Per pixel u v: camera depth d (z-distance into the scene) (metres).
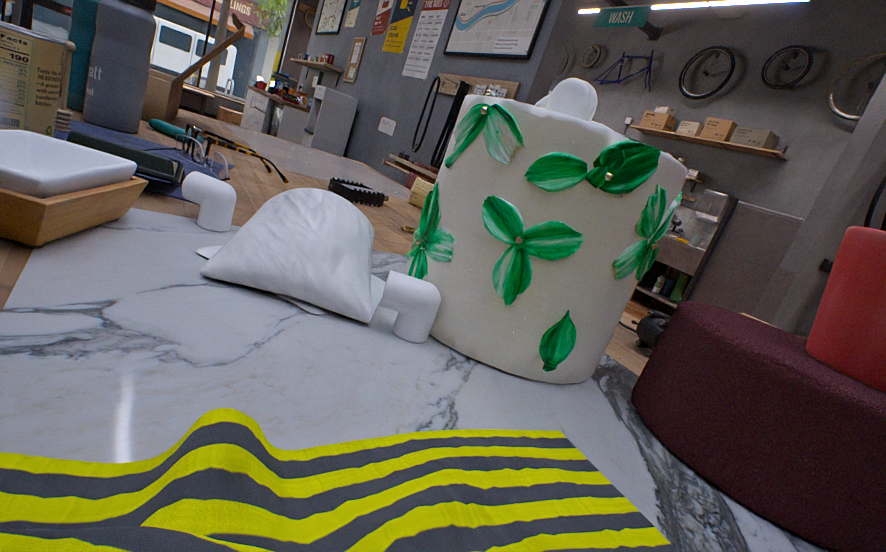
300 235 0.354
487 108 0.346
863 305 0.303
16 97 0.496
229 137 1.074
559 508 0.226
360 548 0.163
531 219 0.330
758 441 0.284
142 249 0.347
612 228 0.332
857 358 0.306
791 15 5.312
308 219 0.364
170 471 0.153
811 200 4.924
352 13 4.921
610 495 0.251
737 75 5.701
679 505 0.267
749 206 3.551
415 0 3.798
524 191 0.329
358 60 4.583
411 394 0.282
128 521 0.142
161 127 0.820
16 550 0.113
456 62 3.187
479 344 0.354
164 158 0.472
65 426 0.177
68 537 0.118
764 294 3.152
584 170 0.317
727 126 5.455
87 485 0.156
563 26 2.513
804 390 0.272
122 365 0.219
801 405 0.272
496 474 0.231
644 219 0.339
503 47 2.770
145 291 0.291
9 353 0.202
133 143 0.672
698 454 0.308
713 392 0.307
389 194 1.082
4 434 0.165
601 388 0.395
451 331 0.362
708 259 3.728
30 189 0.278
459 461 0.226
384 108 3.996
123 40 0.677
